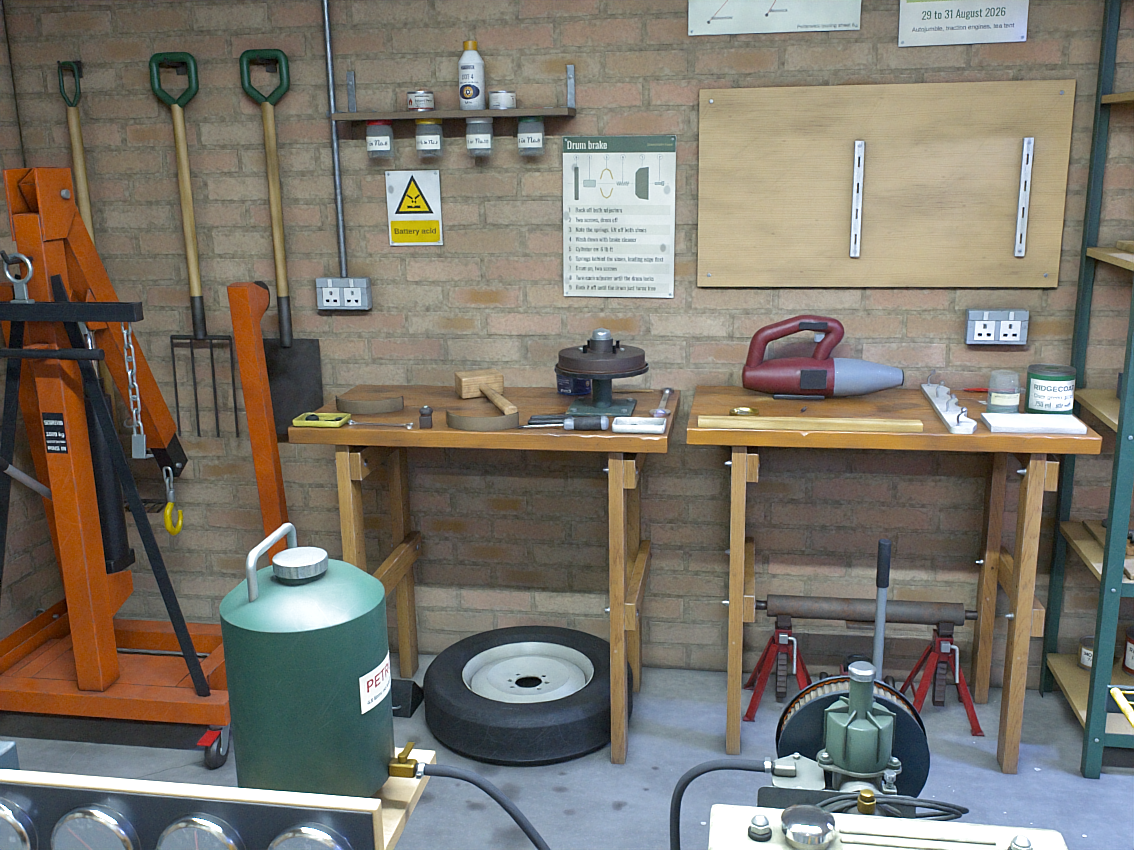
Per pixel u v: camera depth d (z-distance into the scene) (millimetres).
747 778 2628
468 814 2507
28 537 3176
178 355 3192
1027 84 2638
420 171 2939
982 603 2887
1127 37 2596
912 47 2676
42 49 3031
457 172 2932
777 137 2760
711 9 2722
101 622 2726
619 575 2574
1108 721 2623
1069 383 2518
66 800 691
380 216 2993
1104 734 2568
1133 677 2833
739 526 2581
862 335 2865
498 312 3008
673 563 3105
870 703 1162
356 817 659
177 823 671
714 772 2656
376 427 2575
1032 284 2748
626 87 2807
